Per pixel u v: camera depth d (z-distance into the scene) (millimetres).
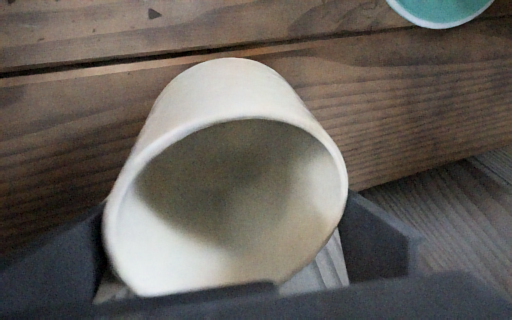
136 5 155
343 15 198
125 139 171
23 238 166
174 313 51
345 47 206
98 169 170
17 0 137
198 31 169
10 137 151
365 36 212
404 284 61
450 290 59
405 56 227
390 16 212
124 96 165
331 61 205
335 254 210
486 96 272
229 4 171
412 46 226
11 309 64
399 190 266
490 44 256
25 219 163
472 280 63
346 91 216
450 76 249
